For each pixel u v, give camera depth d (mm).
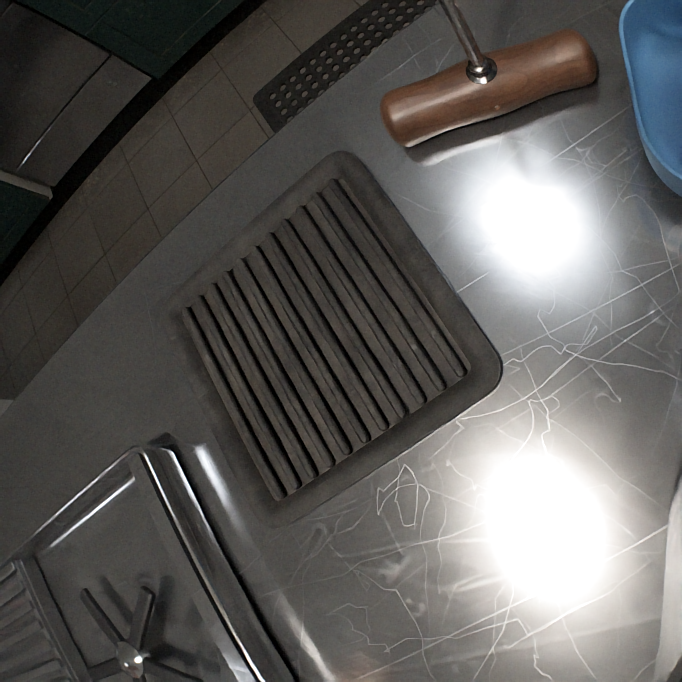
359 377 267
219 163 1479
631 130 228
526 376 240
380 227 271
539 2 250
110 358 343
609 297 228
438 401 250
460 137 262
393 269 263
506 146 252
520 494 236
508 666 228
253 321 292
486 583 237
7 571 339
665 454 212
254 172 310
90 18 1160
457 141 263
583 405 229
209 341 308
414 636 248
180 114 1566
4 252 1668
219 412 297
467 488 246
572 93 241
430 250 263
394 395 258
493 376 239
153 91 1572
